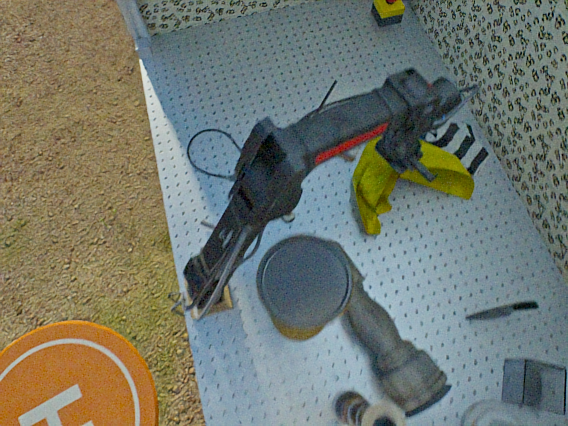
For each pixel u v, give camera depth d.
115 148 1.875
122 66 2.070
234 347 0.774
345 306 0.506
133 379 1.479
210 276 0.640
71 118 1.945
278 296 0.519
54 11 2.238
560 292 0.809
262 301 0.509
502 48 0.820
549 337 0.775
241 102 0.999
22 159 1.857
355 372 0.754
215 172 0.923
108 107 1.968
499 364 0.757
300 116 0.981
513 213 0.878
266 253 0.534
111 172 1.826
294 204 0.531
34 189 1.795
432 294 0.810
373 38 1.080
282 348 0.772
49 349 1.521
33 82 2.037
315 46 1.070
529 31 0.738
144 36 1.038
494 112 0.901
